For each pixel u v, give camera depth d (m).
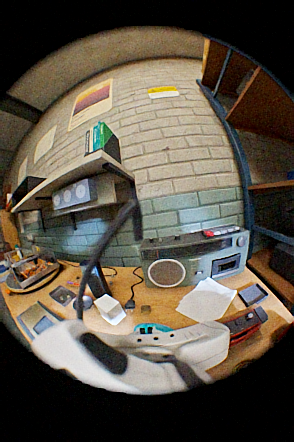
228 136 0.382
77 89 0.532
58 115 0.585
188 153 0.468
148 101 0.464
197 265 0.311
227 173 0.447
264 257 0.325
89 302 0.266
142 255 0.337
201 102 0.411
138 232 0.062
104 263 0.596
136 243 0.552
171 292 0.314
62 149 0.591
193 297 0.261
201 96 0.402
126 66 0.428
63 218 0.624
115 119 0.507
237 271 0.274
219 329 0.052
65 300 0.252
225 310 0.162
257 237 0.432
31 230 0.756
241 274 0.274
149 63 0.392
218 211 0.470
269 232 0.248
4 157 0.715
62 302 0.236
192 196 0.486
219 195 0.462
